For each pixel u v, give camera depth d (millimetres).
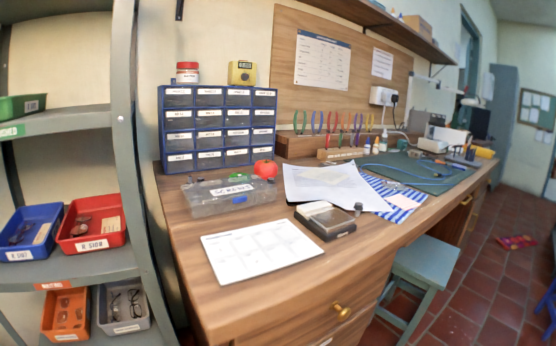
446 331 856
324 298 347
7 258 252
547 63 2133
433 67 1452
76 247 352
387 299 1112
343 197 486
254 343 287
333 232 342
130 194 332
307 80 871
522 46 2483
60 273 298
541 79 2320
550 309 602
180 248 298
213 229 352
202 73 671
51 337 324
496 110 2613
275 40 751
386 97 1054
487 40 2354
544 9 1557
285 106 852
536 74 2385
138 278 631
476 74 2336
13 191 409
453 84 1757
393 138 1076
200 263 275
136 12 502
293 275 269
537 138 2564
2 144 360
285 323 311
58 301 461
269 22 732
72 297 498
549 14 1569
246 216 400
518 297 919
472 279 1188
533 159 2682
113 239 396
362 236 357
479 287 1105
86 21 438
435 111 1630
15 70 351
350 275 296
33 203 467
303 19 782
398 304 1082
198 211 401
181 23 587
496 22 2701
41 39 375
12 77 350
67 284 294
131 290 600
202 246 308
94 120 277
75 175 536
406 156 919
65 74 451
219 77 703
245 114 625
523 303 856
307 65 851
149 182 673
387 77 1140
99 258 366
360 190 529
